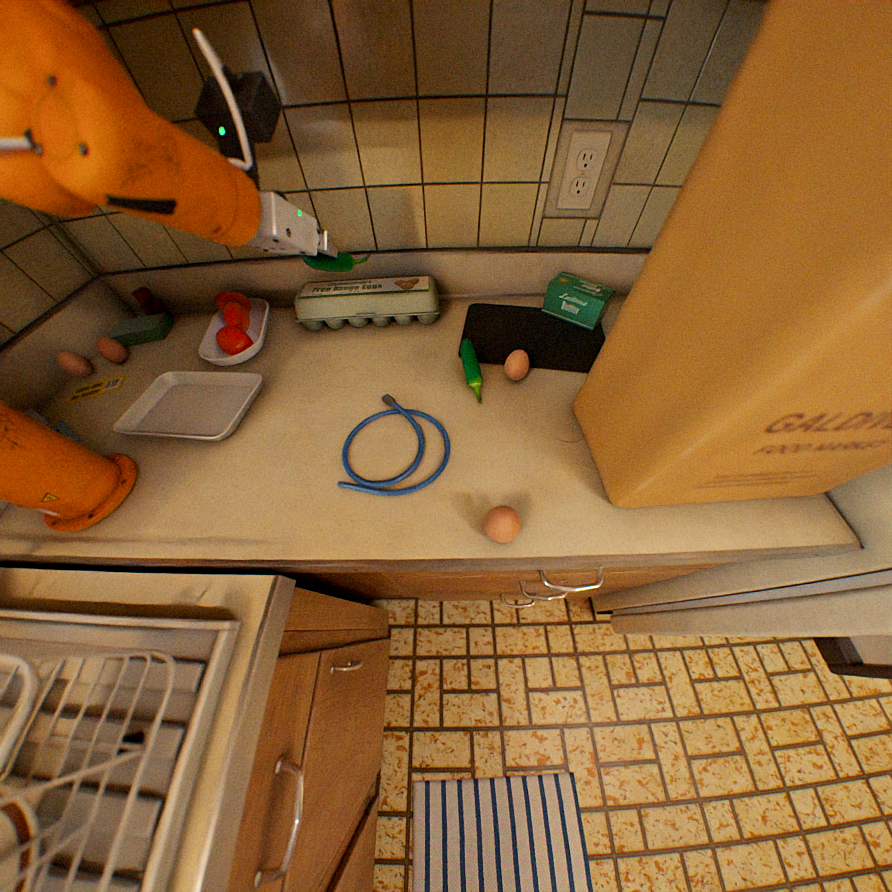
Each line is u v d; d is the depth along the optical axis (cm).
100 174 15.4
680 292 23.1
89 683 25.2
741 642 98.4
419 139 43.8
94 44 14.9
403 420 44.2
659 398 26.5
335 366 52.1
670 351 24.7
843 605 34.4
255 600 30.0
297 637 40.3
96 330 57.6
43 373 48.8
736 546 32.1
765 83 14.5
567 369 49.7
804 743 81.4
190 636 27.7
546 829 74.3
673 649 98.3
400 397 47.1
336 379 50.1
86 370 51.9
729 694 90.1
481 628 104.1
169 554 32.9
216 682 25.1
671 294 24.0
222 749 23.1
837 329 13.4
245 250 56.7
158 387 48.5
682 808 75.4
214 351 54.8
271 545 33.4
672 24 32.4
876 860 65.4
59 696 24.5
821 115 12.4
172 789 20.2
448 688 94.1
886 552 30.2
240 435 43.3
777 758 80.0
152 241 54.0
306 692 39.1
